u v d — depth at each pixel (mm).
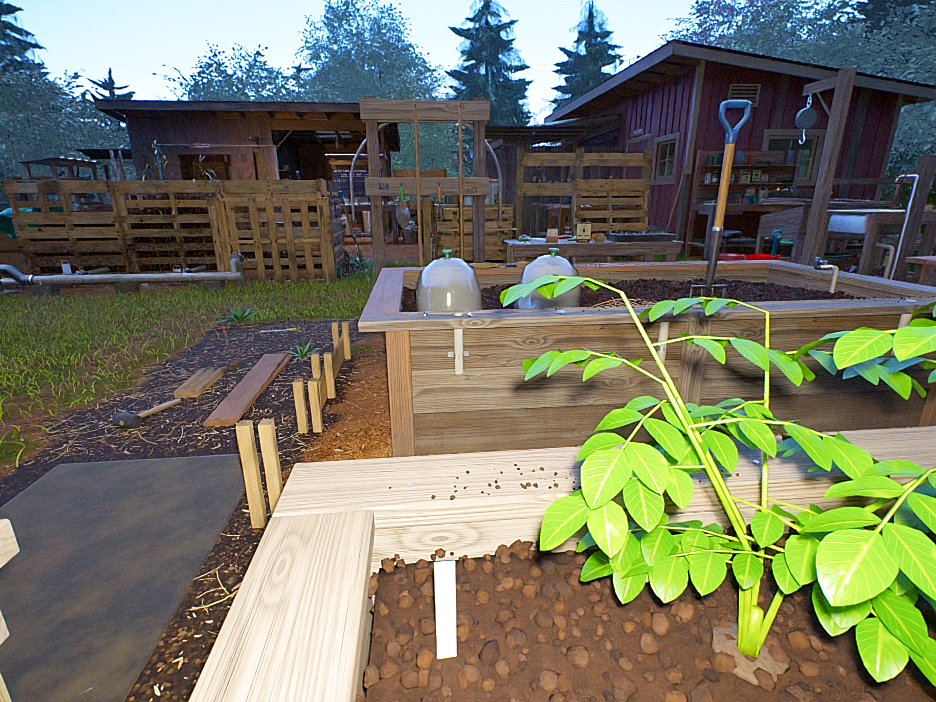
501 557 707
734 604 638
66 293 5349
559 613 620
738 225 8440
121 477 1838
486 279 2991
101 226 5951
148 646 1143
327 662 455
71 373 2932
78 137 20135
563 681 525
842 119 4129
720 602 643
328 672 445
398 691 530
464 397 1929
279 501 696
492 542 733
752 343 488
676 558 516
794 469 769
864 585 301
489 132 9957
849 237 6111
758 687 532
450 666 554
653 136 9157
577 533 745
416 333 1830
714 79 7687
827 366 560
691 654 564
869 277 2553
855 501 784
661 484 396
